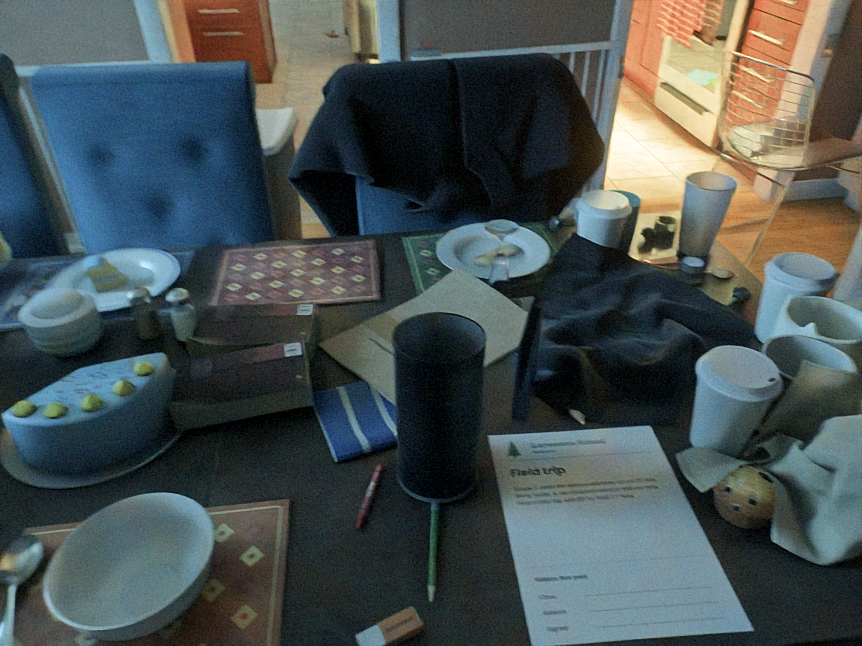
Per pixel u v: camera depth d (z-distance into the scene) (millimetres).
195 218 1537
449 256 1206
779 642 641
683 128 3951
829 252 2732
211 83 1411
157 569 698
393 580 695
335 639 645
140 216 1520
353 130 1319
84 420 776
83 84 1390
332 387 946
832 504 693
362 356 993
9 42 2331
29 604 677
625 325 1055
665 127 3967
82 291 1019
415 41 2501
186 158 1468
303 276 1185
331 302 1116
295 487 798
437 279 1172
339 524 753
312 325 1008
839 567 706
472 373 688
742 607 669
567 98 1381
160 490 798
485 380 954
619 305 1093
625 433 864
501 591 684
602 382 936
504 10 2482
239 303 1116
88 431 785
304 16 6698
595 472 811
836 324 931
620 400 913
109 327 1072
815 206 3076
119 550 702
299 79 4890
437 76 1349
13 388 953
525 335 848
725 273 1164
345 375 967
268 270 1203
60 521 764
